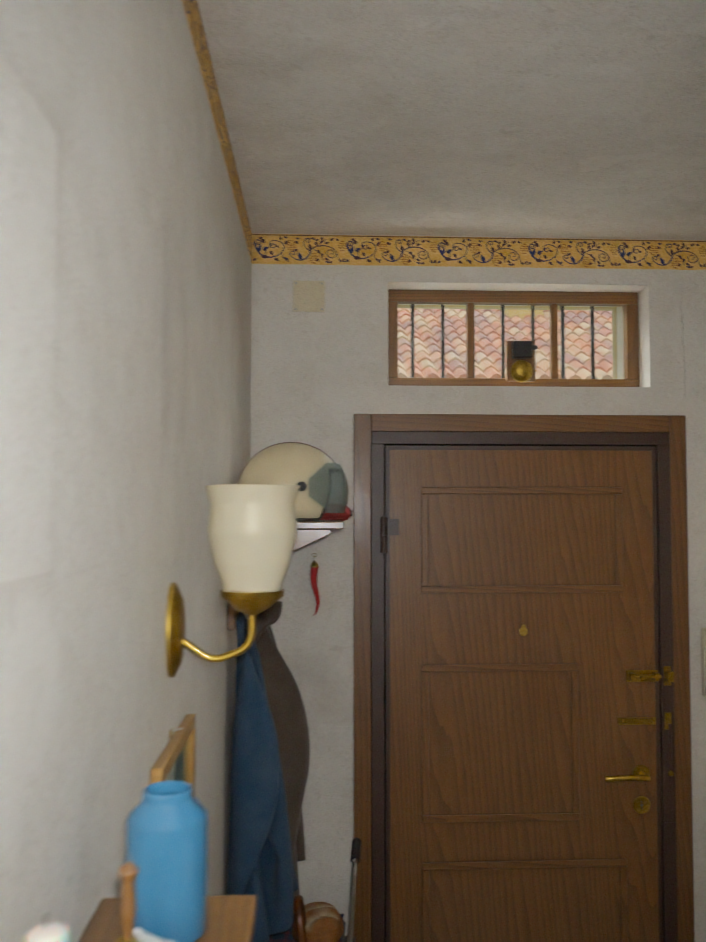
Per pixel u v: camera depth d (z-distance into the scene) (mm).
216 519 1216
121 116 925
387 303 2761
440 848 2678
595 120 1959
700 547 2774
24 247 620
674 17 1550
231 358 2111
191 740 1367
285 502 1226
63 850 719
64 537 720
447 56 1683
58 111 700
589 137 2048
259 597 1211
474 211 2553
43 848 666
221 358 1891
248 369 2630
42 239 660
